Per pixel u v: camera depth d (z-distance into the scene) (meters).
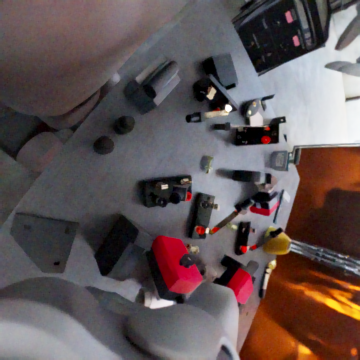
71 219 0.213
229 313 0.098
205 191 0.368
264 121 0.519
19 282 0.052
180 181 0.308
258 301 0.623
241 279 0.303
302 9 0.957
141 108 0.250
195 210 0.350
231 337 0.085
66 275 0.212
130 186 0.260
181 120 0.312
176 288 0.215
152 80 0.181
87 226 0.226
